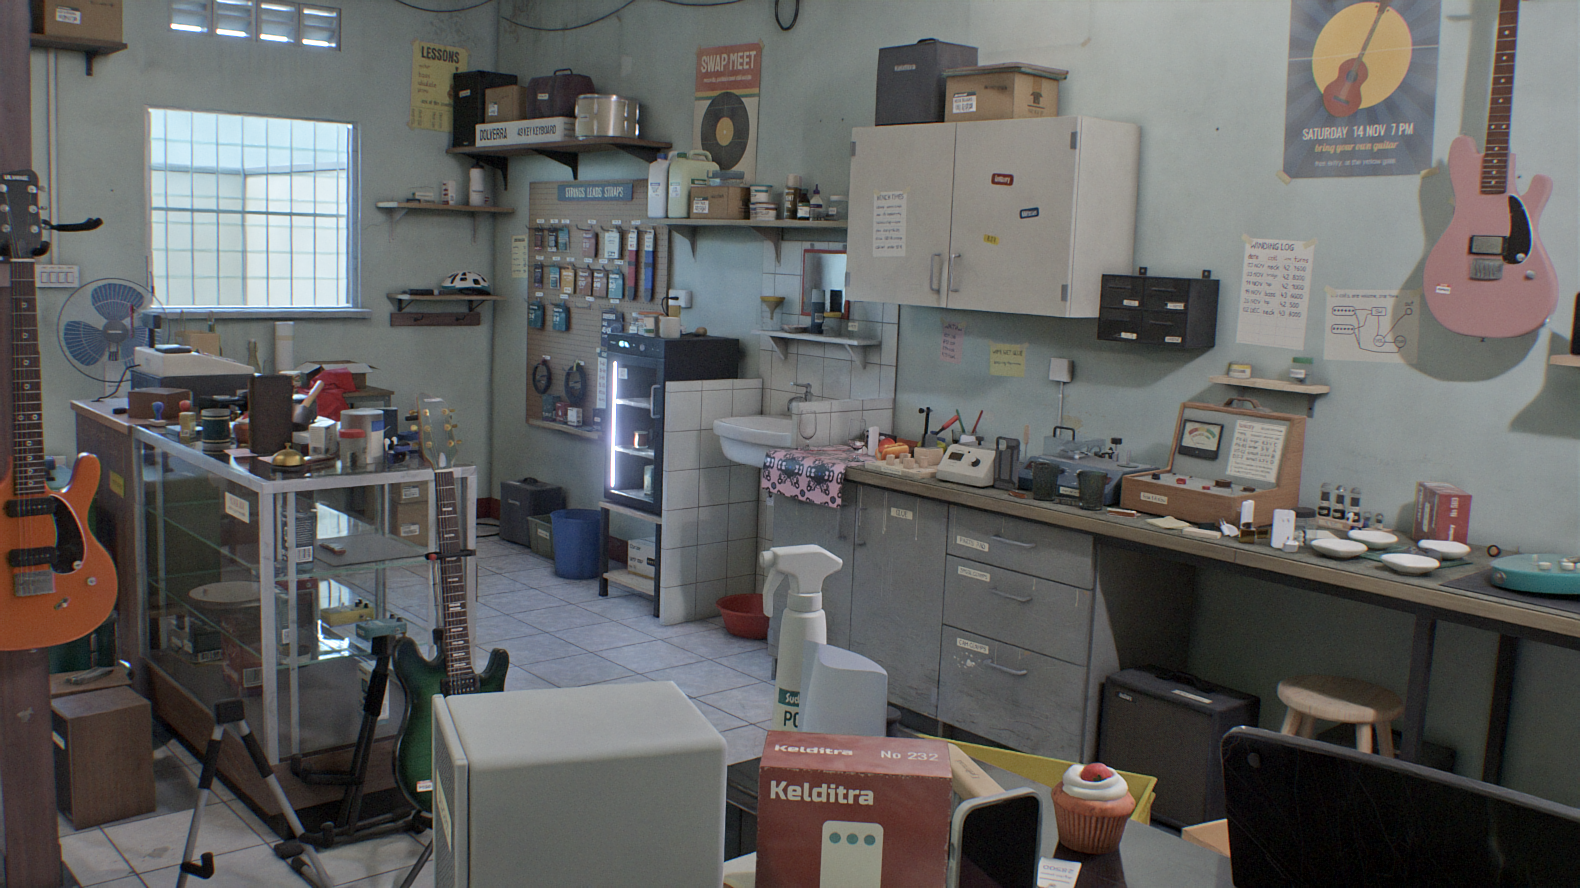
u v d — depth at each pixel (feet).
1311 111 12.127
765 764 3.041
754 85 17.865
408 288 22.346
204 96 19.826
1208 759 11.343
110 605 9.304
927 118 14.526
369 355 22.054
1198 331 12.806
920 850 3.029
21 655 9.414
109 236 19.224
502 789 2.671
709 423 17.568
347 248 21.777
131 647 13.314
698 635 17.158
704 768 2.814
